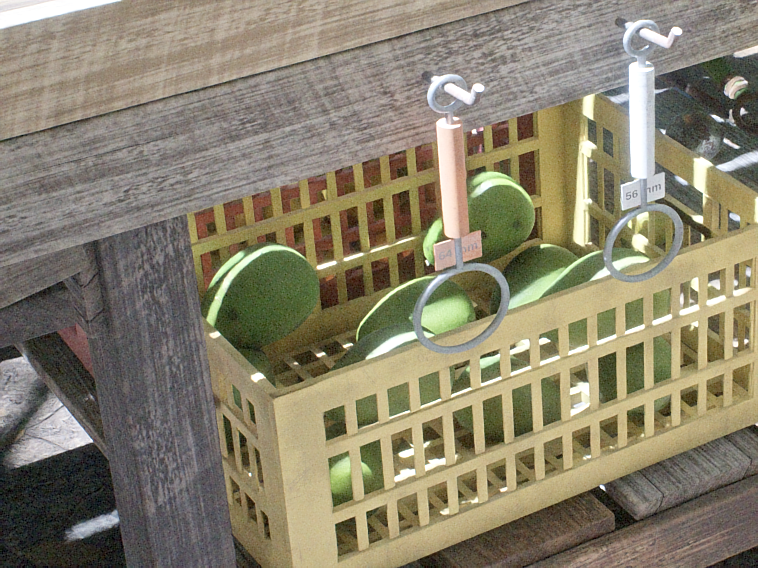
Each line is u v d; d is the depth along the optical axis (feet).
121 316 4.760
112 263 4.685
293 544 5.466
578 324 5.974
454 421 6.267
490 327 5.166
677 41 4.884
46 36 4.317
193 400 4.970
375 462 5.743
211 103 4.585
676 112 7.935
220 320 6.121
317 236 6.628
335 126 4.778
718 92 8.065
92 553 7.280
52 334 6.750
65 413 7.976
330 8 4.631
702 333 5.939
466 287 6.848
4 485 7.618
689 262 5.773
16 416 7.967
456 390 6.069
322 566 5.555
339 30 4.668
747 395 6.179
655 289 5.751
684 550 6.081
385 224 6.573
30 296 4.595
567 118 6.722
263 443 5.376
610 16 5.043
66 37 4.340
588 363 5.758
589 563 5.897
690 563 6.121
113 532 7.381
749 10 5.263
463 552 5.807
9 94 4.334
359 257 6.559
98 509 7.489
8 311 4.563
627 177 6.536
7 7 4.938
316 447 5.359
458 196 4.898
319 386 5.276
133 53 4.434
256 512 5.632
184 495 5.085
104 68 4.416
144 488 5.014
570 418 5.812
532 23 4.933
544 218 6.890
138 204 4.607
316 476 5.403
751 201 6.008
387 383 5.390
